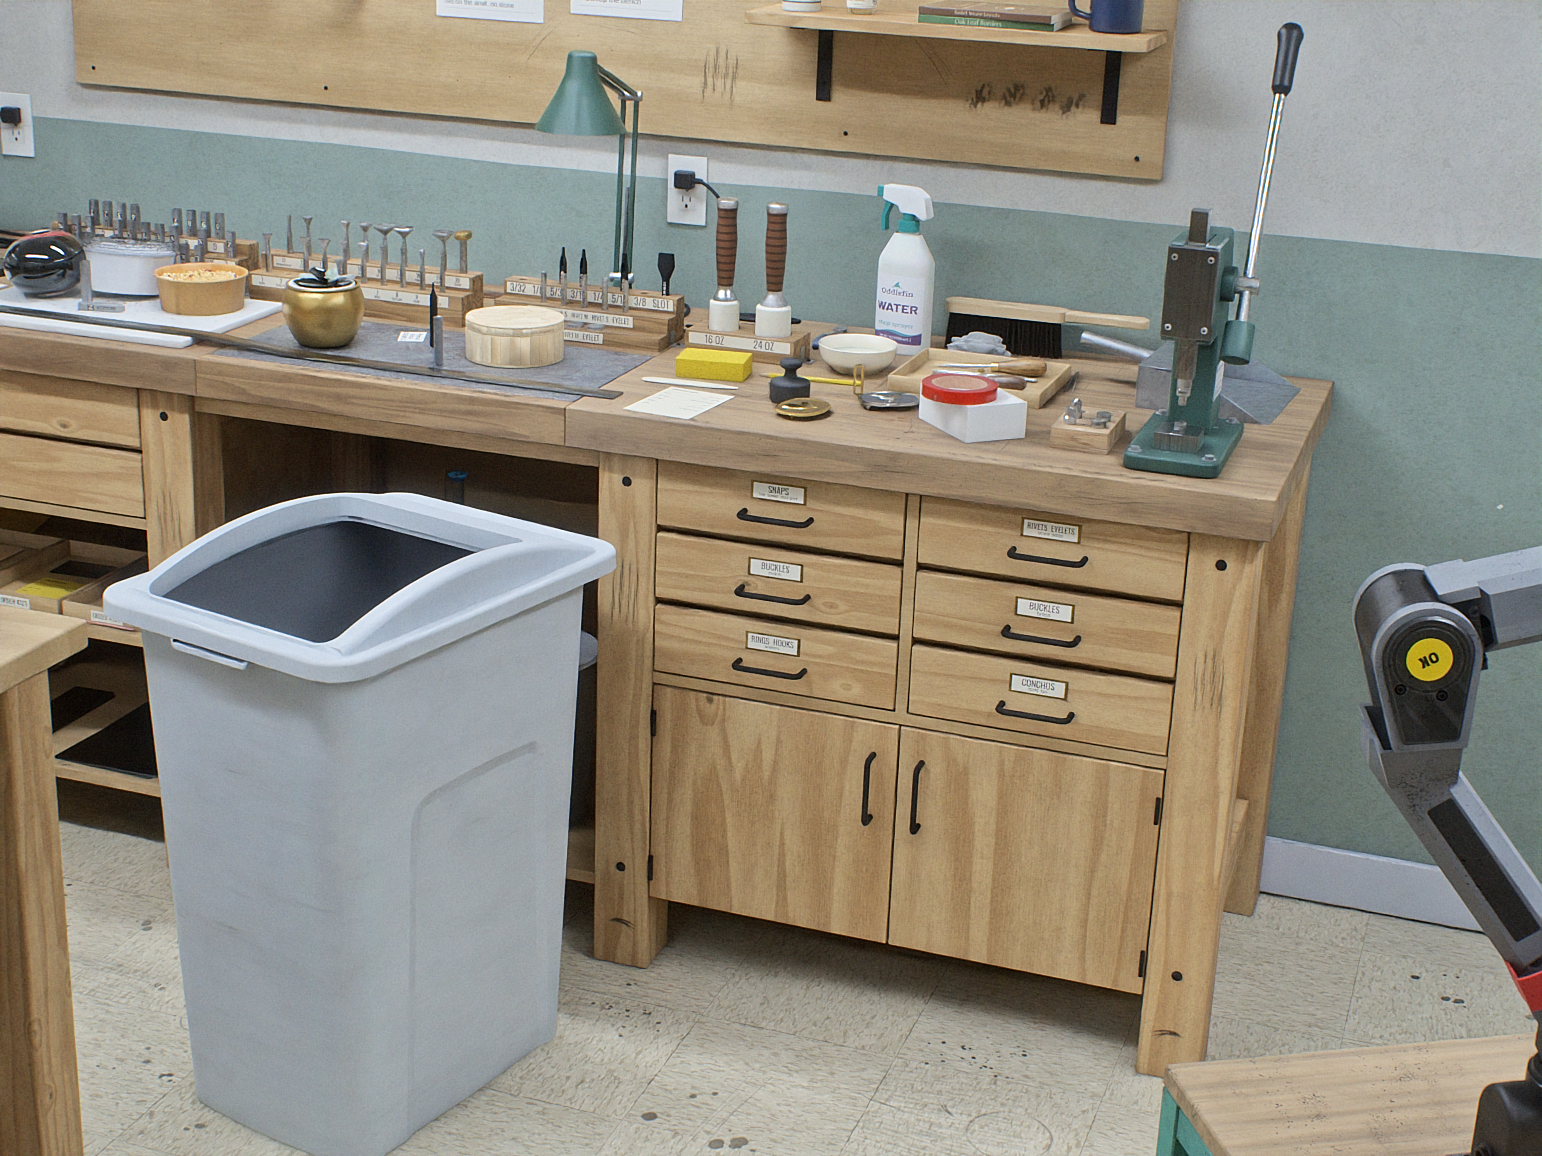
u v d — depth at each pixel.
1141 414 3.302
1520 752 3.625
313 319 3.451
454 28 3.844
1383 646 1.295
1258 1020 3.433
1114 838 3.176
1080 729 3.144
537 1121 3.102
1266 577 3.567
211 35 4.004
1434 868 3.718
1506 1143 1.402
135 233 3.866
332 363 3.407
